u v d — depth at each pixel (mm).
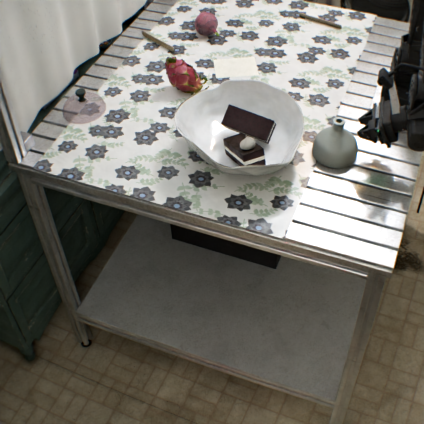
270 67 1804
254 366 1900
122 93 1745
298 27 1951
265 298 2068
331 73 1777
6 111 1473
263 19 1990
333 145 1487
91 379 2143
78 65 1851
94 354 2211
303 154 1548
